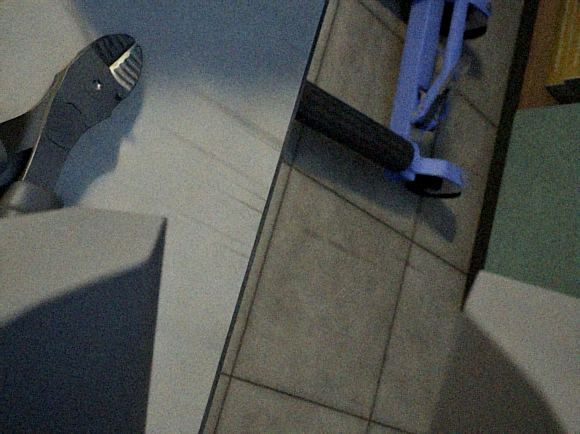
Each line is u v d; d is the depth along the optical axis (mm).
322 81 1453
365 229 1540
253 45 331
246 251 326
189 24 306
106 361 70
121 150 283
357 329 1519
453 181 1515
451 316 1759
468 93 1822
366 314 1540
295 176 1398
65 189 266
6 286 58
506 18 1955
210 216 313
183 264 303
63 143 252
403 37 1639
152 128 293
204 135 311
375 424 1556
